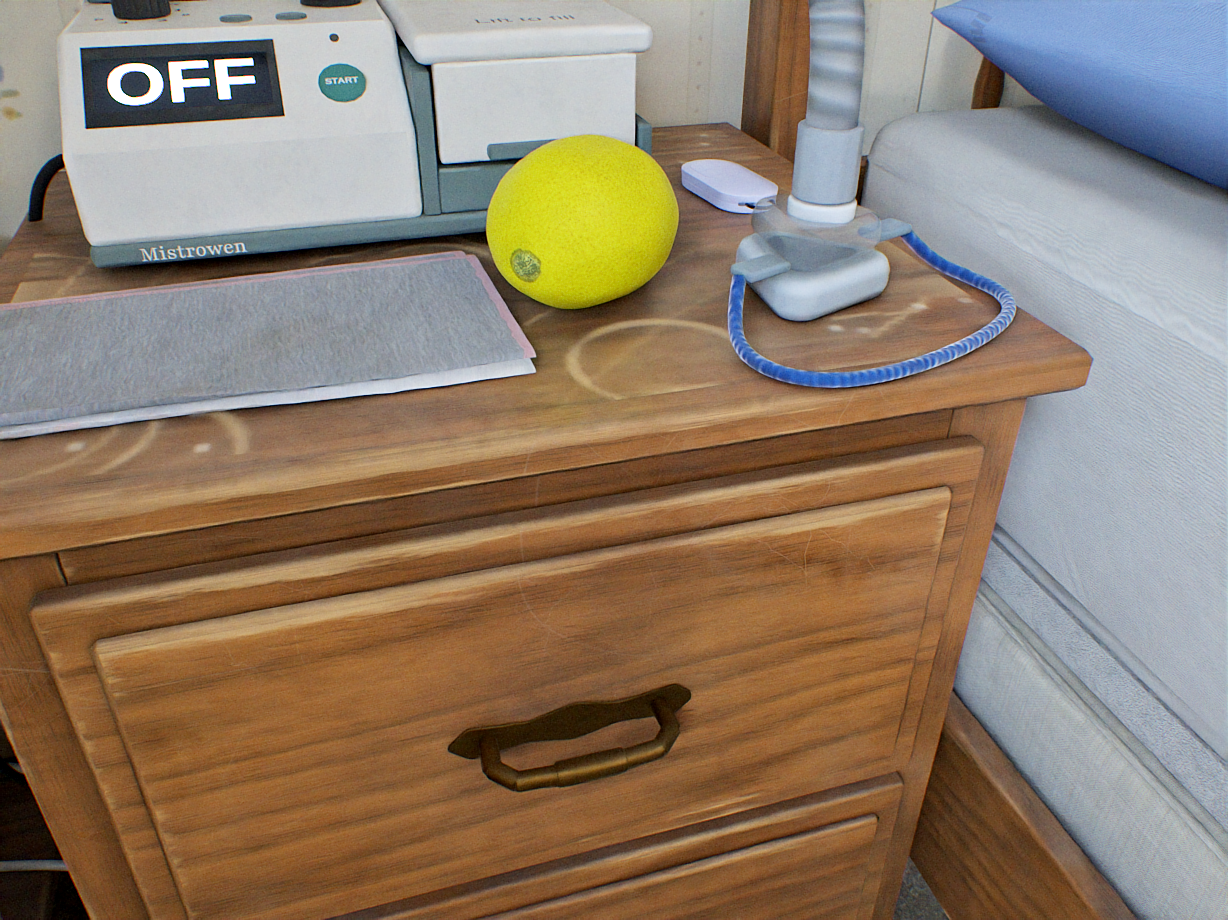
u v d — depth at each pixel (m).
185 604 0.354
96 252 0.457
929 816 0.668
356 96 0.469
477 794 0.441
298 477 0.339
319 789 0.411
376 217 0.486
